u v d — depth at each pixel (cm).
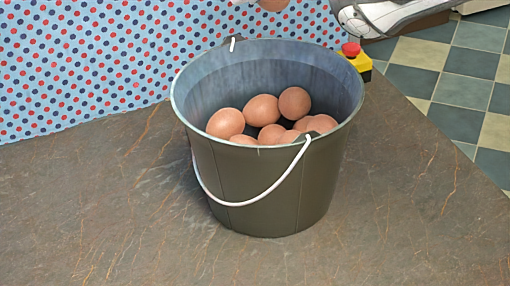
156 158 170.6
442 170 164.2
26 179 167.2
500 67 321.0
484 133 290.0
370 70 186.3
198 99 155.6
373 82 188.1
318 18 190.6
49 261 149.5
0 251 151.9
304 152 137.0
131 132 177.6
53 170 169.0
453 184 161.0
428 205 156.8
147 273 146.5
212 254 149.5
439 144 170.4
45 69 169.6
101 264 148.5
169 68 182.6
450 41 336.4
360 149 170.2
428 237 150.4
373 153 169.1
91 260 149.4
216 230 154.1
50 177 167.4
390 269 144.9
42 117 175.6
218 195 149.0
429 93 309.3
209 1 176.3
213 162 142.4
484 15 351.5
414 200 158.0
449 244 148.8
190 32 178.8
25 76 168.8
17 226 156.8
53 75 171.3
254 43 158.5
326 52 154.8
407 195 159.1
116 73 177.2
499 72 318.4
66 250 151.5
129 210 159.1
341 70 152.5
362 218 154.9
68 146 174.8
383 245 149.4
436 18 343.2
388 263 146.0
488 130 291.2
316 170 142.4
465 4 340.0
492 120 295.5
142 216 157.7
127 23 171.3
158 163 169.4
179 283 144.4
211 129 156.0
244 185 142.6
